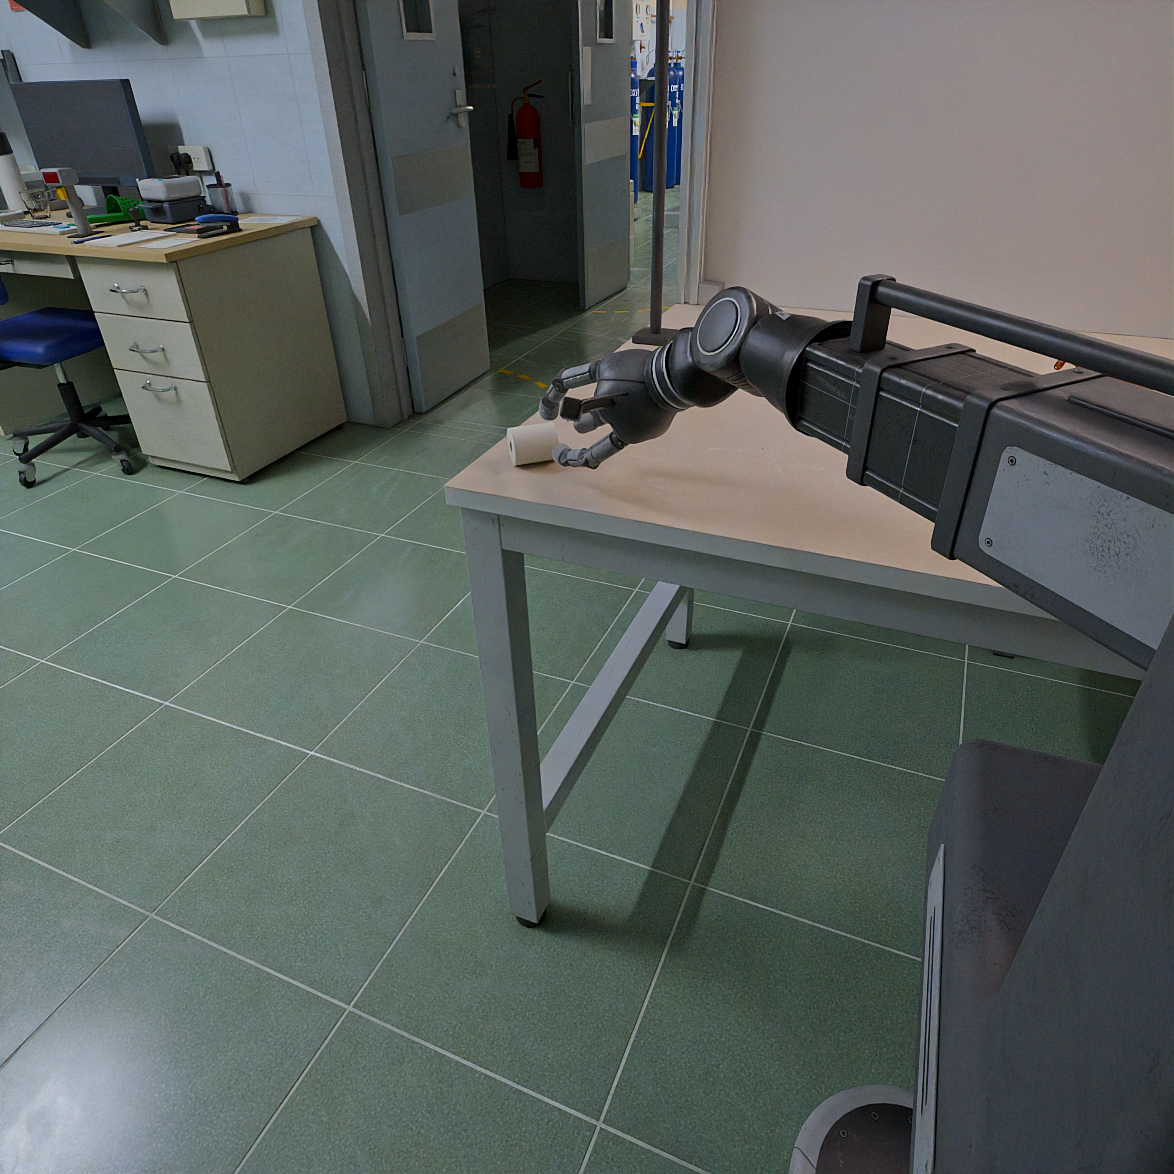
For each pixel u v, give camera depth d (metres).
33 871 1.393
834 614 0.767
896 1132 0.804
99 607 2.080
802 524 0.775
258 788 1.545
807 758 1.581
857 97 1.244
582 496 0.835
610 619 1.988
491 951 1.251
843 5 1.192
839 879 1.347
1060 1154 0.197
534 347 3.892
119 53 2.700
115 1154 1.024
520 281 5.073
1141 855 0.185
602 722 1.375
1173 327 1.236
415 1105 1.067
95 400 3.334
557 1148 1.021
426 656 1.879
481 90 4.480
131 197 2.996
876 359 0.482
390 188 2.735
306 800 1.517
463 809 1.492
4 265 2.546
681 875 1.361
